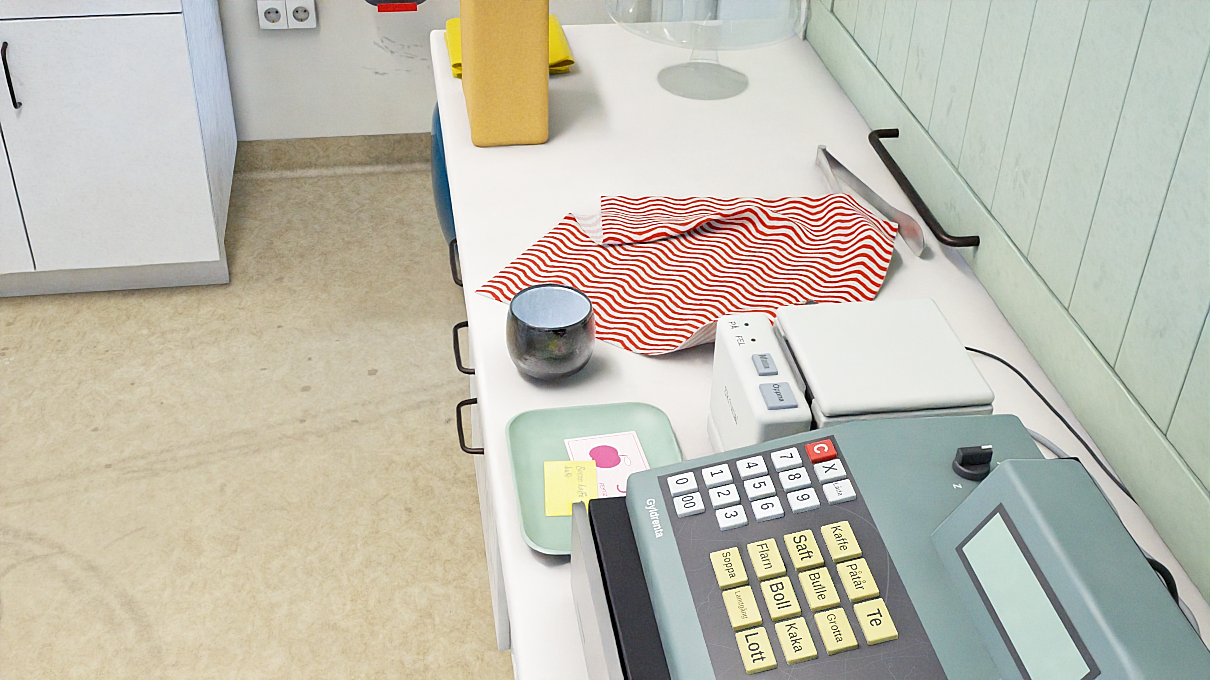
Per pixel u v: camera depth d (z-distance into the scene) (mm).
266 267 3120
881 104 1708
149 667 2141
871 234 1469
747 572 888
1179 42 1062
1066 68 1243
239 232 3245
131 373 2773
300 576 2316
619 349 1340
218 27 3176
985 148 1426
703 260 1480
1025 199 1344
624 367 1315
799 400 1059
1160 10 1085
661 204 1579
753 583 879
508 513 1140
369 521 2433
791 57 1947
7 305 2963
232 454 2574
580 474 1176
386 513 2452
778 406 1047
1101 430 1218
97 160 2768
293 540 2387
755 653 828
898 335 1130
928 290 1446
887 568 870
